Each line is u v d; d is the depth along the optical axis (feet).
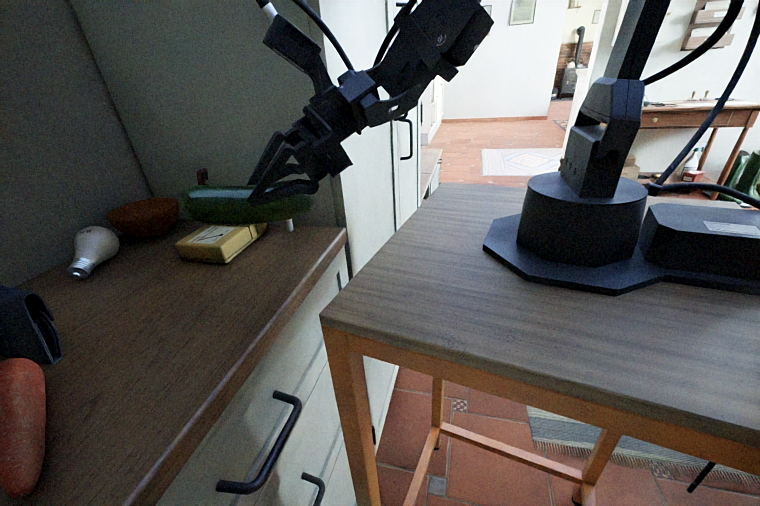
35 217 1.814
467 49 1.090
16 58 1.690
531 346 0.958
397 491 3.493
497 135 18.874
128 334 1.325
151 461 0.876
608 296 1.129
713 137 9.013
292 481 1.747
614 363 0.888
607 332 0.987
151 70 1.940
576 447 3.755
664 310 1.052
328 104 1.155
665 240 1.168
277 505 1.609
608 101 1.049
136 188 2.351
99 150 2.099
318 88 1.125
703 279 1.128
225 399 1.100
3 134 1.665
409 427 4.098
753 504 3.198
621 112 1.025
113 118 2.165
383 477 3.620
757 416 0.739
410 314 1.114
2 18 1.629
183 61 1.866
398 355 1.086
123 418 0.993
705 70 8.539
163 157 2.234
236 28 1.711
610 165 1.104
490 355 0.939
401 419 4.197
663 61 8.646
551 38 20.027
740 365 0.857
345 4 1.923
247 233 1.897
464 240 1.544
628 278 1.160
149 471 0.855
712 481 3.389
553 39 20.028
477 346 0.972
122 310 1.468
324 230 2.060
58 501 0.805
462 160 14.712
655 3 0.946
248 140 2.018
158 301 1.510
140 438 0.934
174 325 1.355
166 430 0.950
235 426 1.210
